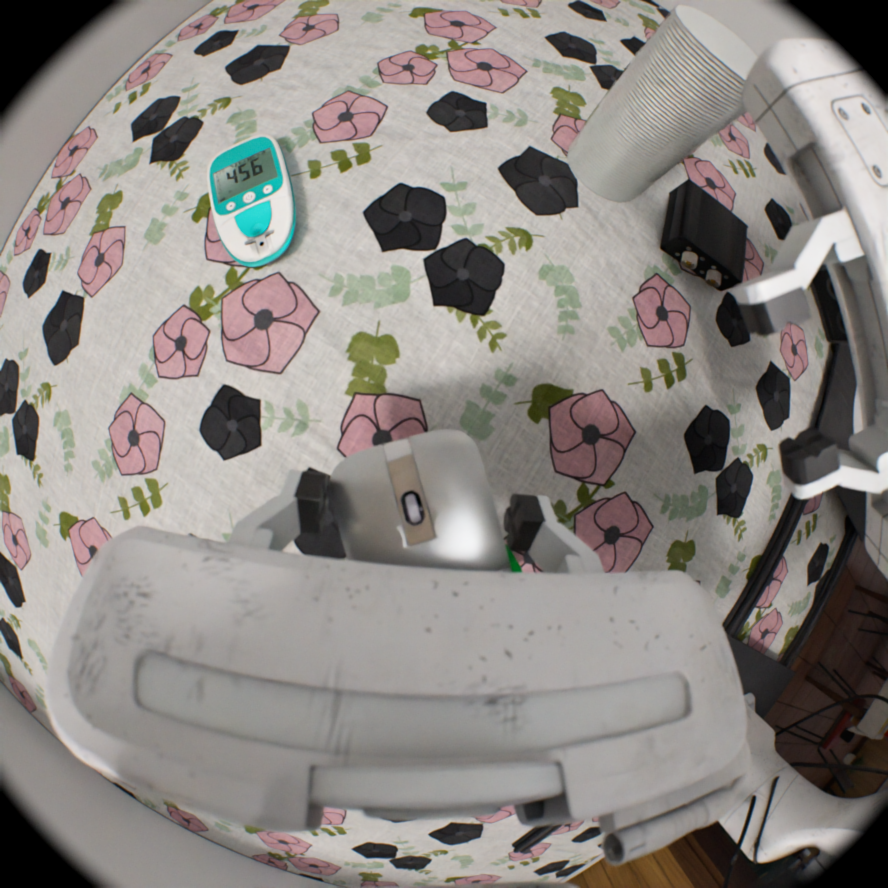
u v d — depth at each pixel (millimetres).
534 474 318
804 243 66
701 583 357
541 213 296
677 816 60
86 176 224
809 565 390
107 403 264
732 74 106
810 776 1993
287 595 89
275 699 69
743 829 181
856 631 1570
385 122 269
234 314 275
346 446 298
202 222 260
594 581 112
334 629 85
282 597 88
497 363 305
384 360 294
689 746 68
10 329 229
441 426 305
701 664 89
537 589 106
